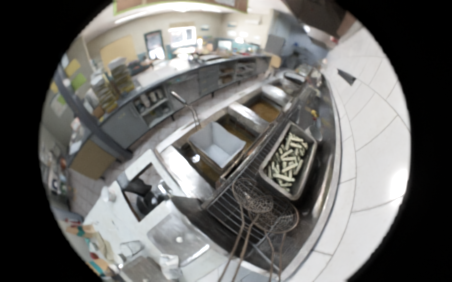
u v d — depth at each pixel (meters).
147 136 1.671
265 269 0.097
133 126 1.201
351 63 0.260
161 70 1.344
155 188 0.861
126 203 0.387
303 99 0.717
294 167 0.368
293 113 0.606
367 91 0.134
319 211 0.177
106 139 0.869
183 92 1.540
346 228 0.071
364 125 0.153
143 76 1.264
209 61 1.571
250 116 0.800
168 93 1.343
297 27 2.478
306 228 0.169
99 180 1.080
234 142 0.604
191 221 0.153
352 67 0.253
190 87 1.572
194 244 0.341
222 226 0.299
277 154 0.387
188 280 0.202
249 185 0.403
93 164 0.789
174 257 0.273
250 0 1.076
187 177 0.534
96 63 1.292
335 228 0.099
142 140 1.620
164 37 2.966
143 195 0.595
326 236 0.103
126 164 1.354
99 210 0.294
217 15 3.288
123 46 1.831
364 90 0.155
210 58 1.545
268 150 0.493
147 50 2.950
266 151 0.489
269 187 0.340
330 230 0.107
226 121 0.951
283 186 0.328
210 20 3.460
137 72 3.437
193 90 1.667
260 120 0.786
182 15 2.327
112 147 1.005
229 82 2.339
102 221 0.263
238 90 2.566
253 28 3.437
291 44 3.670
